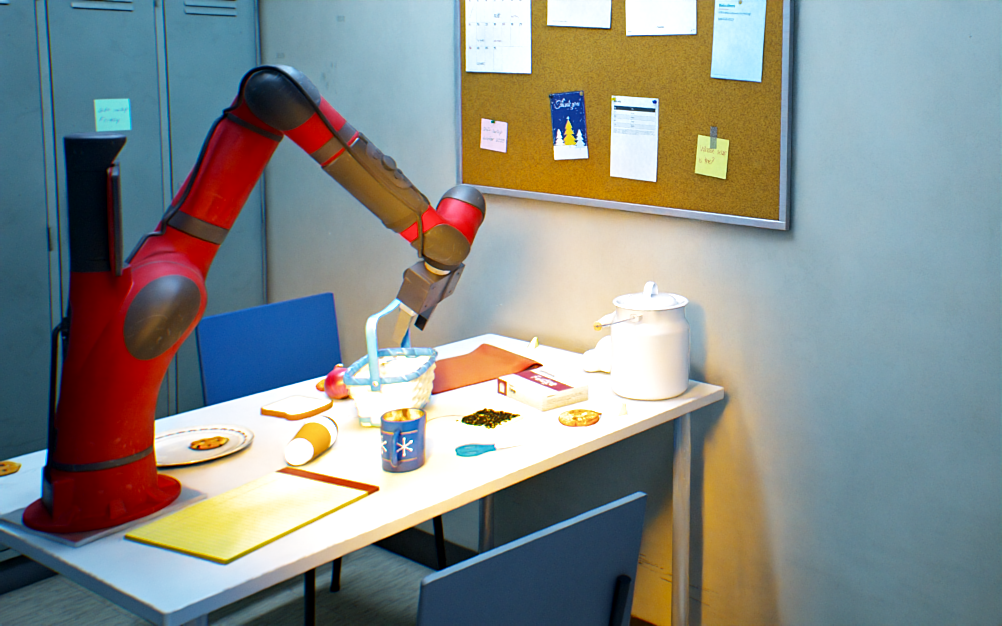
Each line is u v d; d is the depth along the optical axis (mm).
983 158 2169
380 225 3329
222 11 3512
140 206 3364
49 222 3182
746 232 2524
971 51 2167
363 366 2359
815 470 2461
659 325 2438
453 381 2566
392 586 3187
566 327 2895
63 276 3219
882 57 2283
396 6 3206
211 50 3494
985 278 2186
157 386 1873
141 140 3351
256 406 2414
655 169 2654
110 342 1820
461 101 3055
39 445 3214
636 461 2781
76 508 1820
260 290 3680
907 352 2301
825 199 2391
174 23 3402
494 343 2923
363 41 3309
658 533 2754
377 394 2241
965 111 2184
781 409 2503
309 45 3468
